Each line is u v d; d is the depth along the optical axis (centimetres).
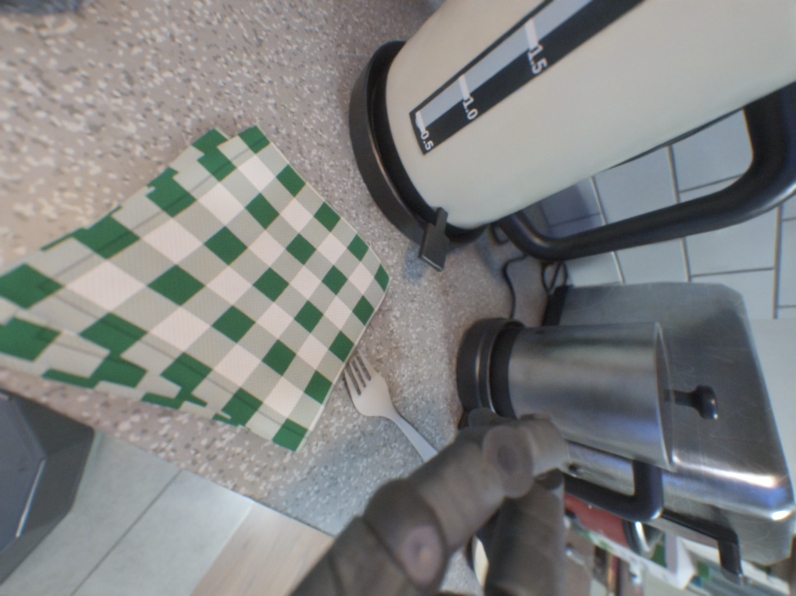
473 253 29.0
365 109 17.7
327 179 17.8
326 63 18.6
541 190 17.0
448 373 24.4
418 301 22.6
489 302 30.3
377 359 19.3
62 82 10.4
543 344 21.0
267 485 13.9
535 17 11.1
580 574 70.9
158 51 12.5
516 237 23.2
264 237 14.0
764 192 13.6
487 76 12.9
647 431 15.2
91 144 10.8
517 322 26.9
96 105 11.0
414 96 15.8
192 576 78.6
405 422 19.5
